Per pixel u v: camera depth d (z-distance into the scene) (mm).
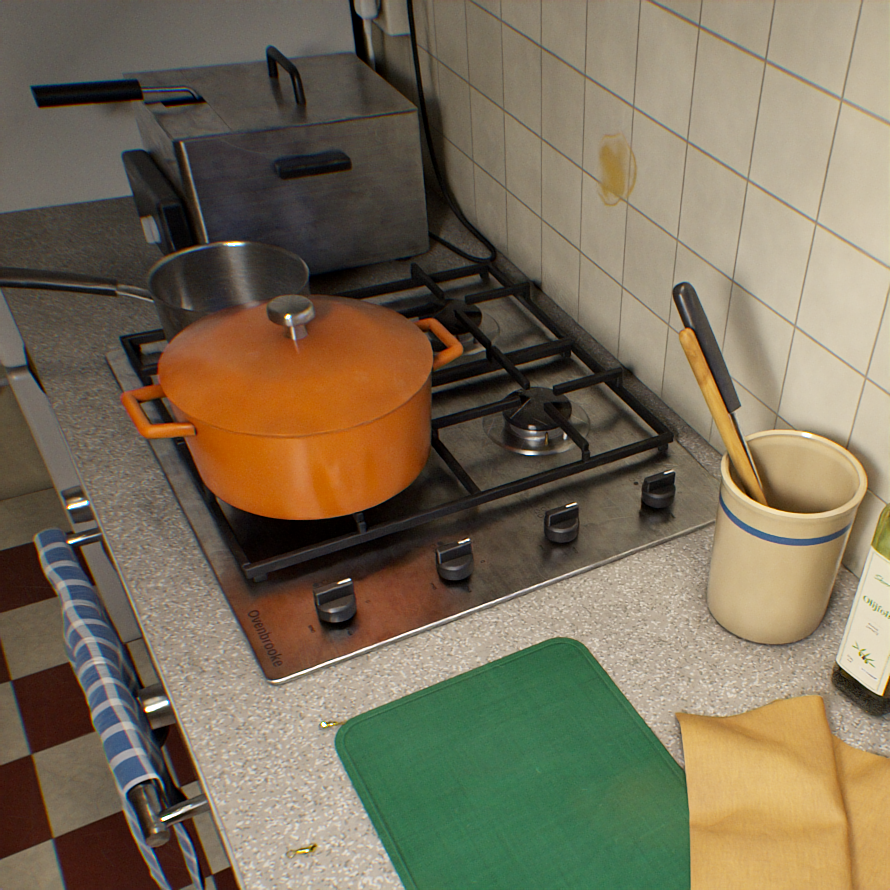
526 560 1002
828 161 868
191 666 890
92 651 1129
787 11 856
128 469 1079
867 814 807
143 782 1021
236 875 1003
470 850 770
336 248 1367
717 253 1039
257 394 894
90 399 1165
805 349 970
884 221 836
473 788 809
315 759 826
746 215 981
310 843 771
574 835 783
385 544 1008
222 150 1224
